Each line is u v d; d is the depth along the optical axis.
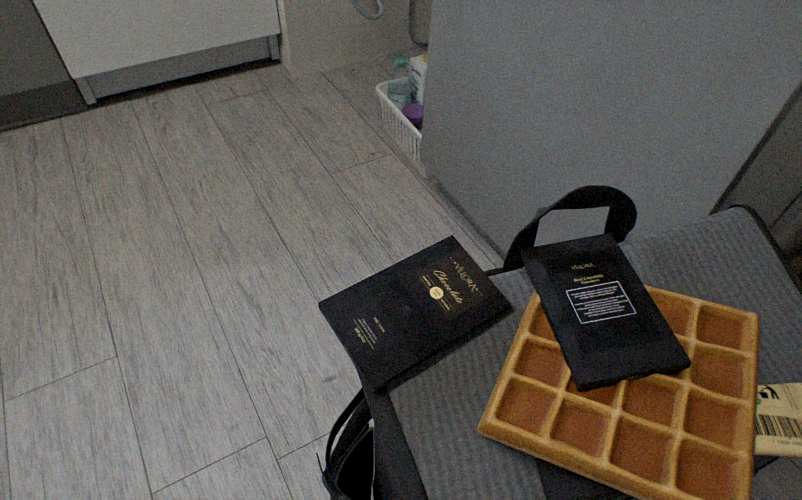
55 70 1.282
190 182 1.254
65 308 1.001
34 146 1.329
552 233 0.819
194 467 0.812
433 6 0.872
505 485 0.342
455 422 0.361
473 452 0.350
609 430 0.318
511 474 0.346
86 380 0.903
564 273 0.401
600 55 0.608
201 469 0.811
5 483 0.786
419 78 1.285
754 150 0.493
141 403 0.878
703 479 0.296
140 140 1.358
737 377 0.336
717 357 0.348
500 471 0.346
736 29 0.464
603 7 0.579
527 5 0.681
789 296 0.428
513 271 0.436
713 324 0.366
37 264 1.071
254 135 1.387
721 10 0.470
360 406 0.684
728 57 0.480
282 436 0.849
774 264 0.441
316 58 1.580
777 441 0.329
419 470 0.341
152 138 1.365
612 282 0.388
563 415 0.334
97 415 0.862
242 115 1.447
